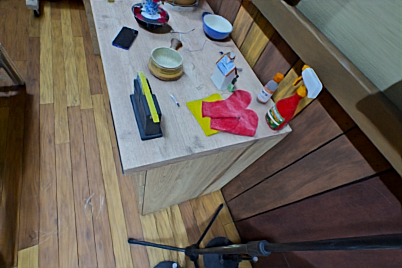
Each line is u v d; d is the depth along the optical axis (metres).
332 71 0.538
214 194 1.372
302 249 0.351
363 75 0.508
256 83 0.830
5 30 1.626
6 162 1.124
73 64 1.635
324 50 0.548
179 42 0.727
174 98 0.655
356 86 0.493
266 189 0.947
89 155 1.275
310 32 0.575
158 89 0.656
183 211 1.252
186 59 0.784
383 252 0.543
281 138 0.777
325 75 0.557
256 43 0.840
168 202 1.107
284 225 0.877
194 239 1.183
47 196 1.091
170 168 0.601
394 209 0.504
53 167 1.178
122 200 1.187
